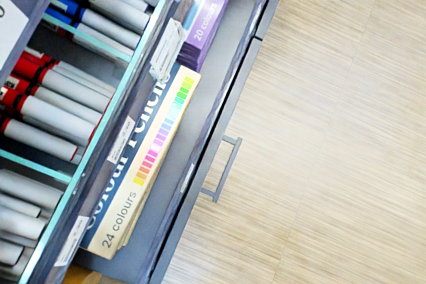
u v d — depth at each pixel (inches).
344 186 40.57
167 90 19.26
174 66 19.49
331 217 39.87
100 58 15.16
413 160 42.19
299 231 39.15
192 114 25.15
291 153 40.21
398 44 43.94
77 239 15.51
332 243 39.50
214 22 21.18
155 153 18.72
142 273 23.04
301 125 40.82
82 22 14.76
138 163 18.53
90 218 15.78
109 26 14.76
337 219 39.94
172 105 19.19
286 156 40.08
